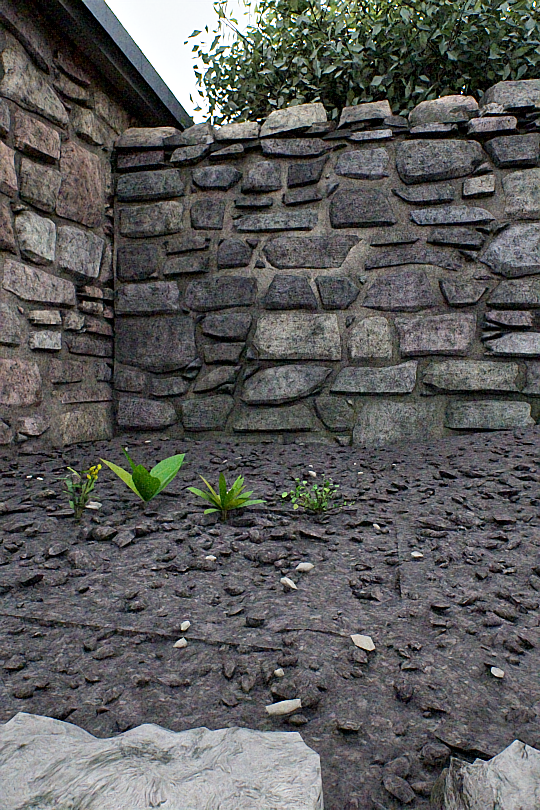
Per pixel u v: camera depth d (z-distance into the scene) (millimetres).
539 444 1551
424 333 1913
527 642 484
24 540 788
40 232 1749
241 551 764
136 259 2159
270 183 2010
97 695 416
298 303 2009
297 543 808
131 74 2088
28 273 1705
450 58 1944
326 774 328
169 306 2144
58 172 1844
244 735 229
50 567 689
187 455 1744
